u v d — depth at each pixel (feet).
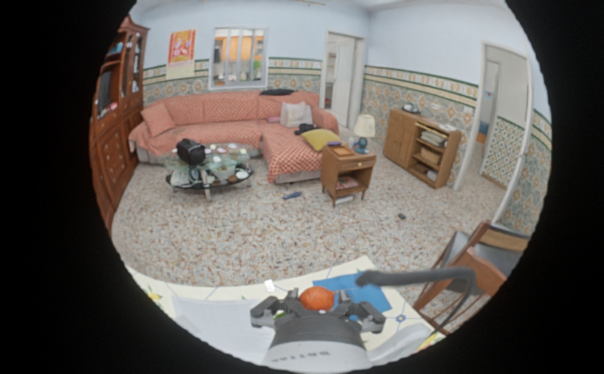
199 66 9.228
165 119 7.888
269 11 9.670
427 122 8.042
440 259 3.746
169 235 4.156
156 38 7.261
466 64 6.616
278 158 6.891
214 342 0.612
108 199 3.289
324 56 11.956
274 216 5.949
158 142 6.998
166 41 7.710
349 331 0.315
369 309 0.524
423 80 9.091
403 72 10.282
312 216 6.137
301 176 7.534
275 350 0.213
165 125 7.792
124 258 2.032
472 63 6.304
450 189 7.867
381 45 11.597
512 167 6.992
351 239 5.280
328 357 0.177
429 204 6.870
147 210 4.693
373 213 6.421
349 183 7.103
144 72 7.625
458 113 7.450
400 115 9.366
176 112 8.592
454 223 5.687
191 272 3.313
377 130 12.926
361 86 13.738
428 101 8.993
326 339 0.259
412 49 9.400
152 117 7.199
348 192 6.637
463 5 5.613
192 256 3.803
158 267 2.906
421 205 6.828
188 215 5.197
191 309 0.947
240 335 0.882
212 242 4.477
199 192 6.430
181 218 4.976
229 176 6.409
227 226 5.192
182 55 8.516
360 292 1.521
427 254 4.552
